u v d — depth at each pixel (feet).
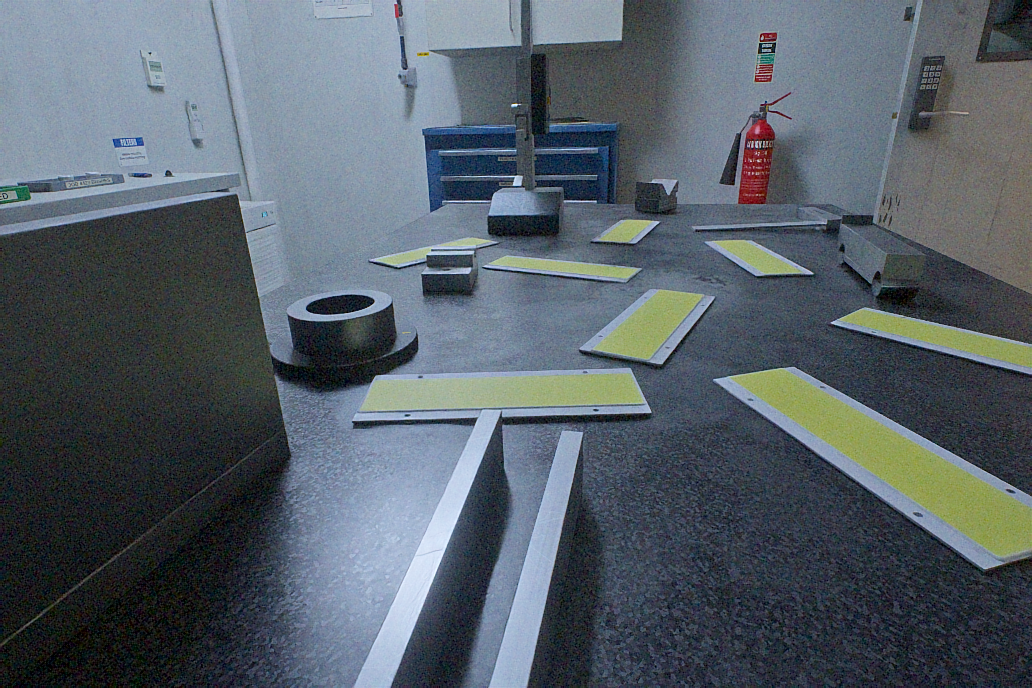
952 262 1.672
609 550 0.604
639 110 8.419
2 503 0.453
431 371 1.046
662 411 0.883
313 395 0.967
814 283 1.508
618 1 7.125
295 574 0.584
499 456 0.727
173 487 0.609
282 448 0.776
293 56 9.075
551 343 1.160
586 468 0.746
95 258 0.508
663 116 8.388
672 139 8.480
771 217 2.452
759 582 0.558
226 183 5.404
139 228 0.547
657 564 0.584
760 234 2.122
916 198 7.417
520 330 1.235
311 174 9.752
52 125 6.020
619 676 0.469
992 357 1.019
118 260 0.529
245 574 0.586
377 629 0.518
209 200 0.623
